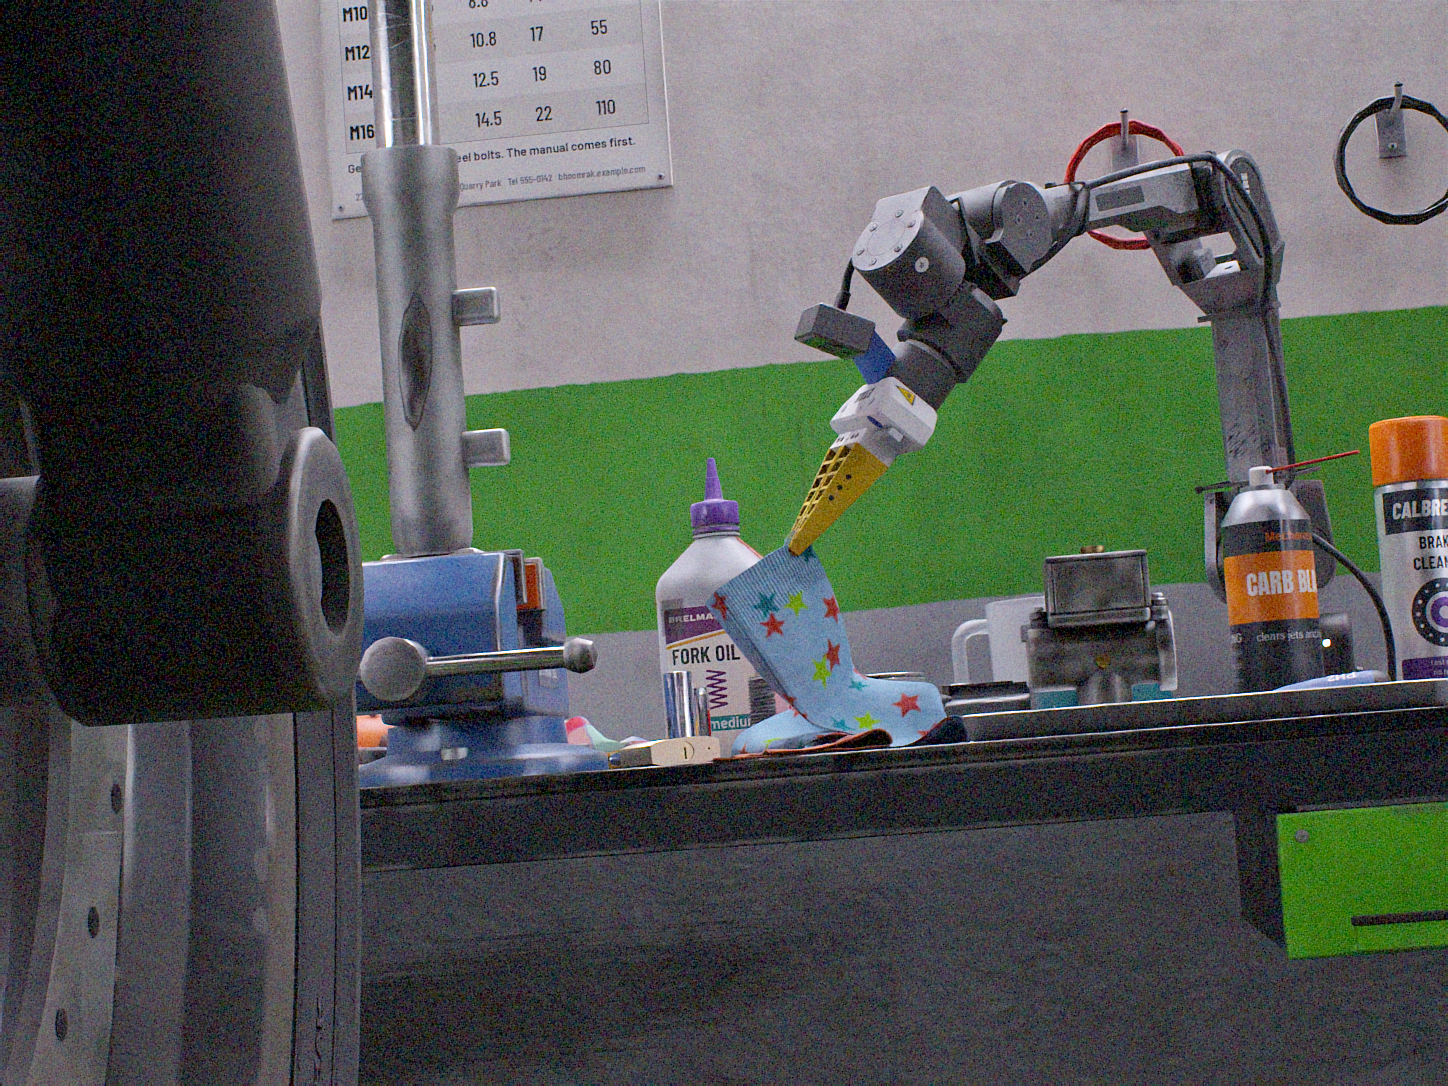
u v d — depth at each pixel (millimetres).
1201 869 2407
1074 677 1921
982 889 2427
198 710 450
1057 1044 2409
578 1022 2458
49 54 405
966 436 2462
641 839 1781
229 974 650
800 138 2501
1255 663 2133
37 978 552
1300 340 2435
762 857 2451
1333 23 2455
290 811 679
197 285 419
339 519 463
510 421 2510
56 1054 552
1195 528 2432
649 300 2504
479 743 1876
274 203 427
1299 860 1731
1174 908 2407
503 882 2476
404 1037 2474
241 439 432
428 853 1796
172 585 436
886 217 2002
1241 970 2396
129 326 418
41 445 435
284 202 429
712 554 2314
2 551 444
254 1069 643
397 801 1801
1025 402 2458
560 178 2519
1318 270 2439
